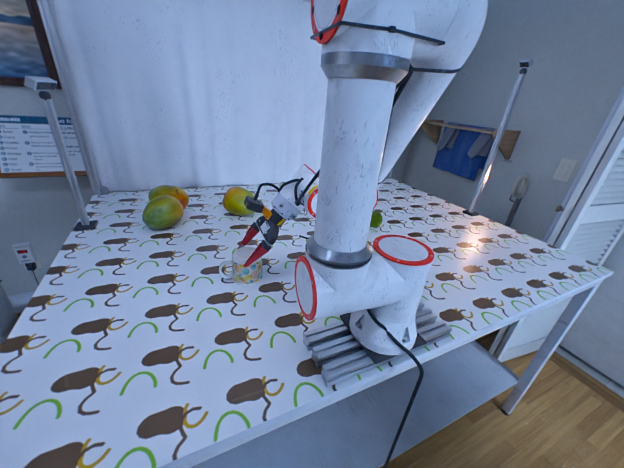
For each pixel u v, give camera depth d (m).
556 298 0.874
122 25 1.112
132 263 0.833
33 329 0.592
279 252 0.962
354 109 0.345
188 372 0.533
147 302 0.692
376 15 0.293
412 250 0.530
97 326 0.613
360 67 0.317
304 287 0.491
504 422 1.414
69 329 0.600
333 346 0.586
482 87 1.964
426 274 0.511
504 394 1.555
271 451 1.015
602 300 1.662
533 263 1.045
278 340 0.620
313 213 0.631
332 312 0.470
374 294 0.482
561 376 1.696
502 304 0.805
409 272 0.492
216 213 1.214
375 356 0.559
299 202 0.673
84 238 0.937
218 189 1.500
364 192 0.396
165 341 0.593
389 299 0.504
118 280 0.758
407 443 1.077
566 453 1.307
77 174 1.497
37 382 0.492
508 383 1.355
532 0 1.643
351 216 0.408
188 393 0.497
